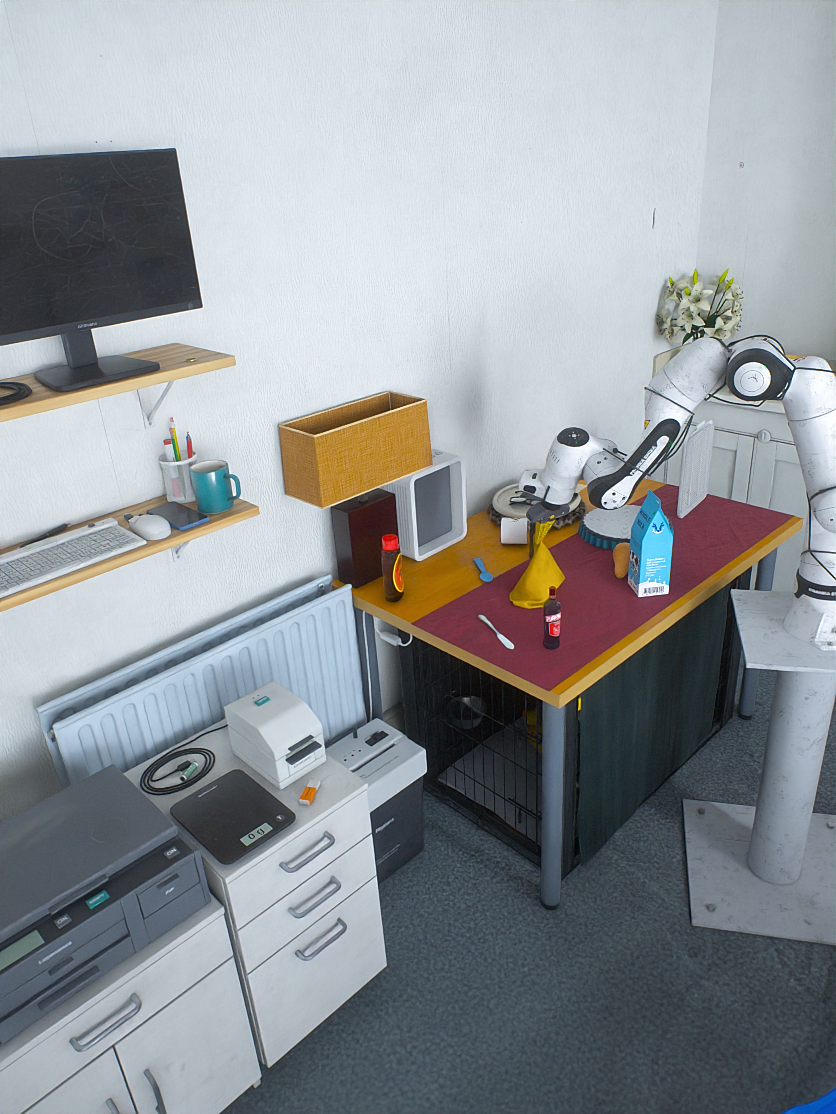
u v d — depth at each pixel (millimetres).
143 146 1668
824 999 1907
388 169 2101
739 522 2503
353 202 2056
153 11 1609
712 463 3228
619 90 2637
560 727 1906
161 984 1497
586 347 2903
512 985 1984
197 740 1884
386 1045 1870
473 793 2544
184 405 1893
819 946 2030
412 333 2316
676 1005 1915
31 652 1805
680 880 2233
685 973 1986
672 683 2365
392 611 2146
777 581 3204
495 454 2721
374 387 2275
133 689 1819
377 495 2261
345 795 1696
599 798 2214
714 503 2639
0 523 1682
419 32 2050
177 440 1905
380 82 2012
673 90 2833
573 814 2164
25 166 1393
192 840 1608
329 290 2081
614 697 2124
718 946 2046
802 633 1865
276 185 1897
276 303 1985
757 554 2331
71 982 1379
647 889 2212
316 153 1945
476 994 1969
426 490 2403
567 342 2819
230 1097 1723
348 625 2229
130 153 1504
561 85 2449
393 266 2201
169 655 1961
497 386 2632
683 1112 1706
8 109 1487
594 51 2506
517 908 2182
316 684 2217
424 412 2201
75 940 1366
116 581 1899
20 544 1712
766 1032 1846
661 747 2414
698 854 2293
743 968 1989
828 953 2012
